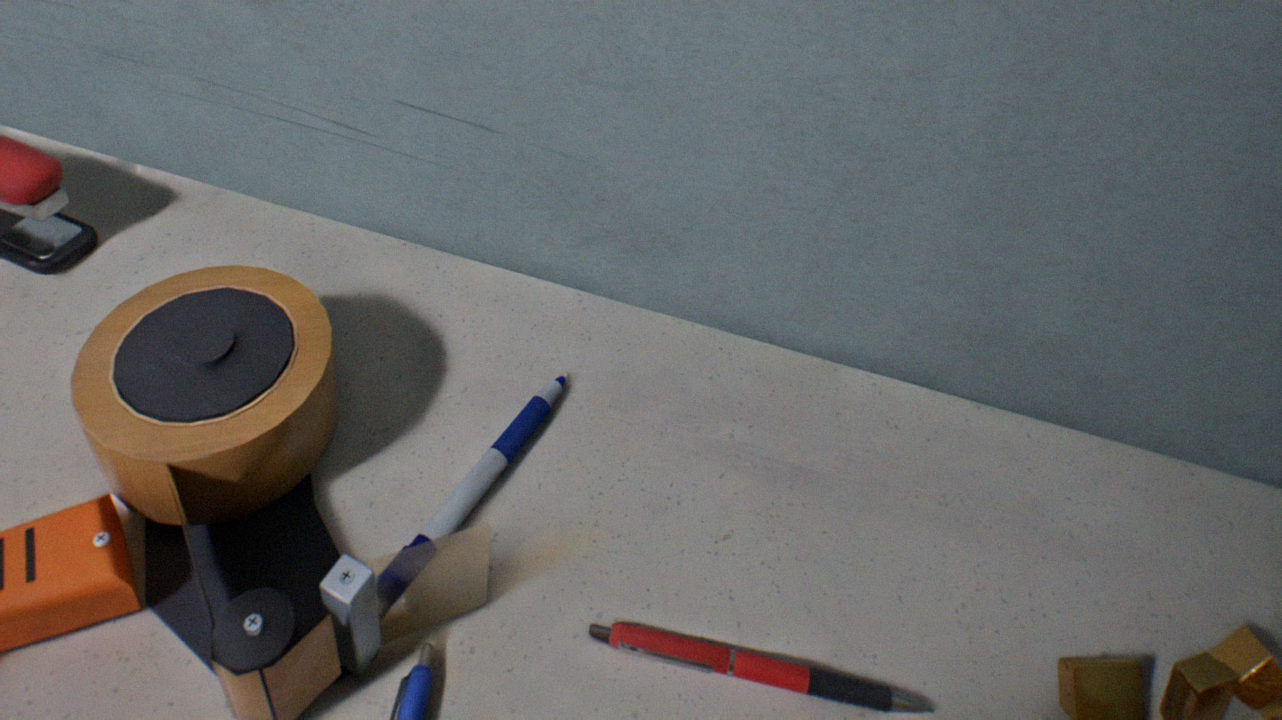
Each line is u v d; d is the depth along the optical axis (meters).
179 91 0.513
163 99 0.521
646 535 0.400
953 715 0.355
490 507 0.401
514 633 0.360
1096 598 0.402
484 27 0.433
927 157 0.412
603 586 0.379
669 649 0.353
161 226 0.512
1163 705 0.363
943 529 0.420
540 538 0.393
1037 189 0.406
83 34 0.507
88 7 0.494
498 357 0.468
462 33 0.439
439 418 0.435
